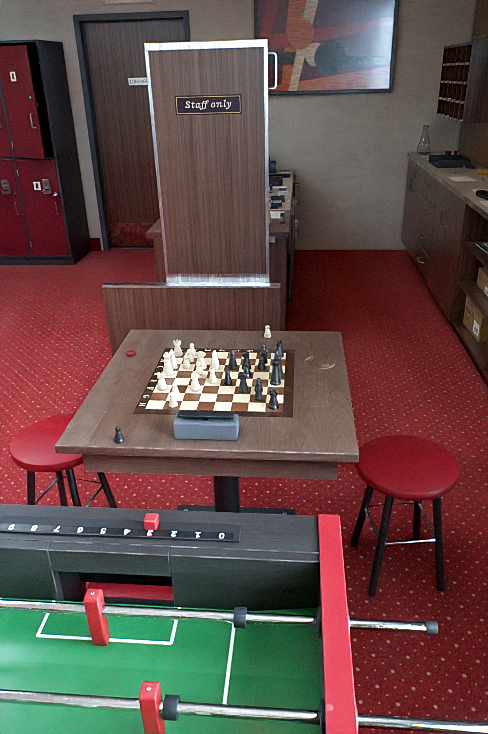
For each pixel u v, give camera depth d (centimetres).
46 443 207.6
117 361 203.6
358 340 391.4
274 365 182.5
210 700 85.0
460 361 359.5
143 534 98.8
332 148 549.3
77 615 99.0
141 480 261.8
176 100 231.3
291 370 193.9
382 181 558.3
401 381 338.5
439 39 503.5
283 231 347.5
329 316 431.0
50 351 388.4
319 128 542.7
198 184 245.9
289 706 83.9
